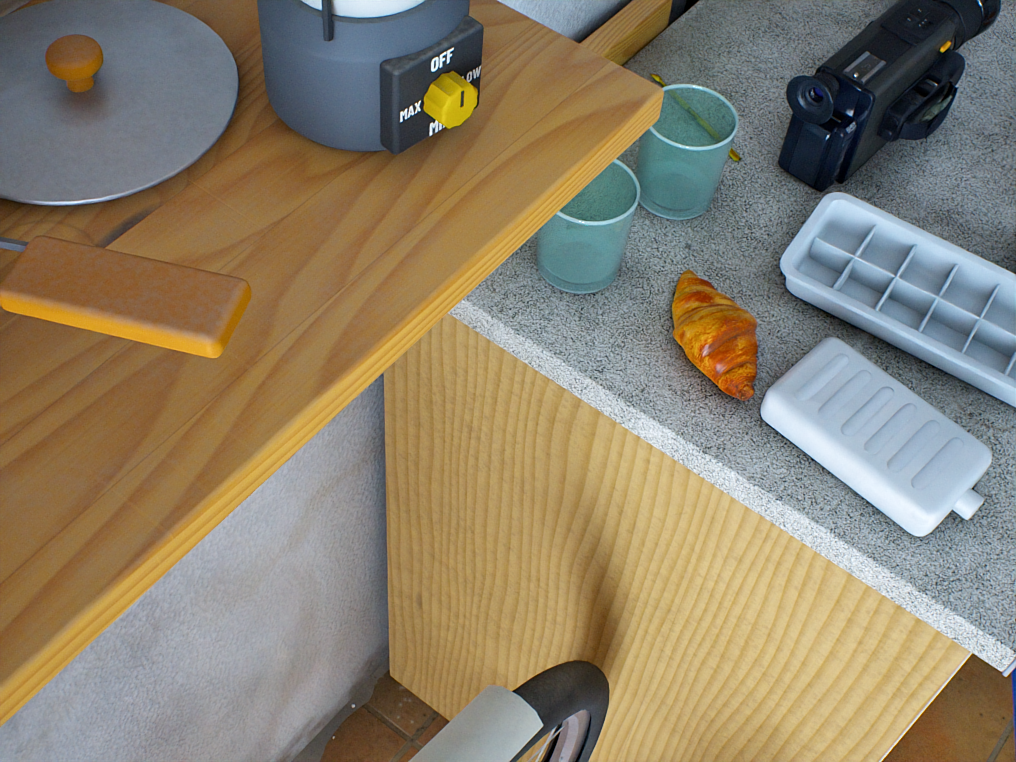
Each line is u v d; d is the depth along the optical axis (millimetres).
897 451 981
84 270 455
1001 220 1179
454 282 575
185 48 638
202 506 500
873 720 1111
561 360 1055
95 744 1247
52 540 487
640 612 1251
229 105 619
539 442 1166
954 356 1038
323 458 1317
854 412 1000
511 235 598
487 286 1096
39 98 609
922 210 1180
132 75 621
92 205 587
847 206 1136
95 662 1156
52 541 486
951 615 943
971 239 1163
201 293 449
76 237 575
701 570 1131
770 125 1234
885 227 1127
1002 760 1820
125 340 543
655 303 1096
